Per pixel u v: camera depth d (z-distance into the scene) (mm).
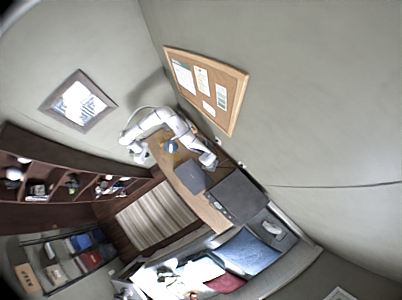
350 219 183
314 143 207
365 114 82
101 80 388
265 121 304
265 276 581
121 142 485
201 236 1012
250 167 712
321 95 130
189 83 488
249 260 596
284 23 79
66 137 396
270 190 705
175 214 1400
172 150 755
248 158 628
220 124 577
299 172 320
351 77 72
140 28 287
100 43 219
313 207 360
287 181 427
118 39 268
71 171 547
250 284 545
